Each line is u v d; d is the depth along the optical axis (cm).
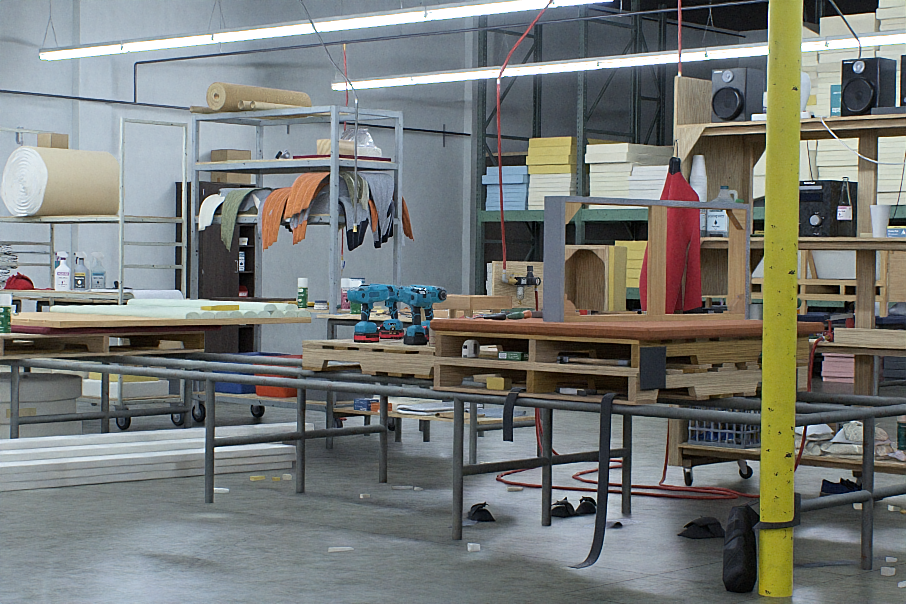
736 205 786.3
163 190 1913.5
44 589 617.3
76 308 1072.8
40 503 832.6
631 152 1957.6
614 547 723.9
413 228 2200.3
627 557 699.7
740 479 961.1
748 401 712.7
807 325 759.7
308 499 857.4
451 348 746.7
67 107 1820.6
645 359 680.4
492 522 789.1
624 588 632.6
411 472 972.8
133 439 955.1
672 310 907.5
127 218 1191.4
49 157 1242.1
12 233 1776.3
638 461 1042.3
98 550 700.7
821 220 884.8
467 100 2260.0
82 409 1351.9
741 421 647.0
